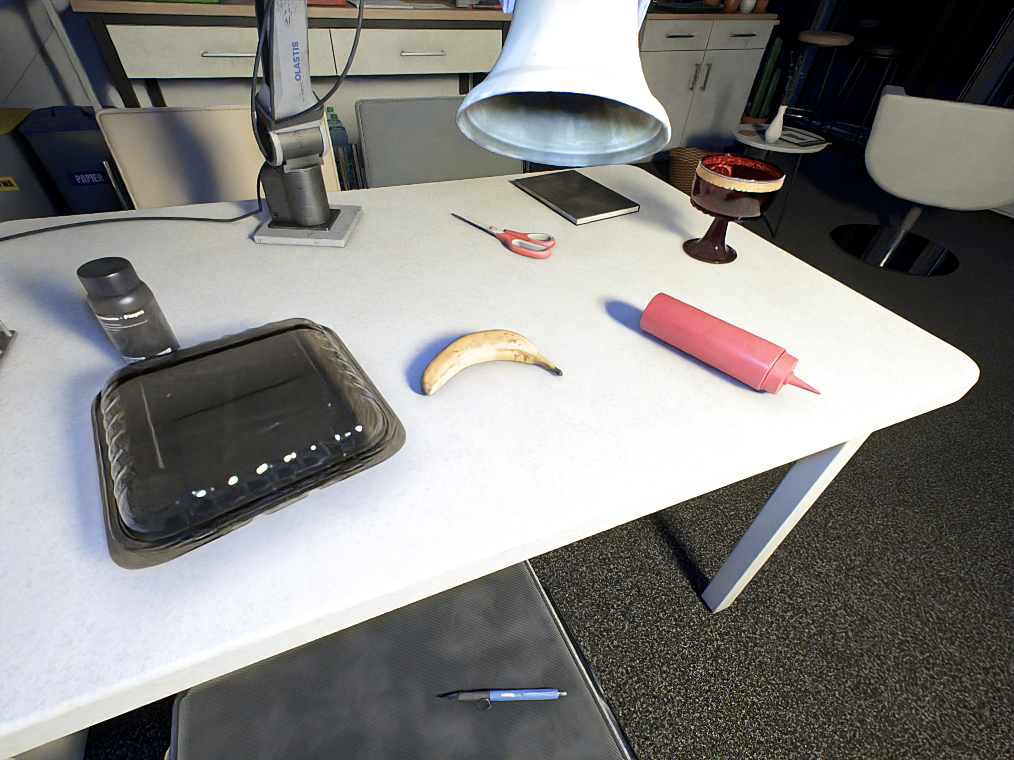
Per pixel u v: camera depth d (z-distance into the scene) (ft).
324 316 2.029
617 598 3.662
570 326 2.059
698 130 11.122
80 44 6.566
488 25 6.507
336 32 5.926
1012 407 5.498
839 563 3.968
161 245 2.408
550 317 2.103
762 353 1.709
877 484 4.592
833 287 2.409
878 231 8.882
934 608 3.733
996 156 6.473
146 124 3.310
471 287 2.257
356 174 4.043
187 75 5.659
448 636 1.997
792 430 1.660
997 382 5.820
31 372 1.699
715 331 1.800
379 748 1.732
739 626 3.554
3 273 2.151
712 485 1.570
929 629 3.613
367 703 1.821
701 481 1.514
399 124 3.939
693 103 10.637
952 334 6.542
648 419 1.667
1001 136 6.316
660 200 3.165
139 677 1.035
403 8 6.018
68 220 2.554
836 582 3.845
